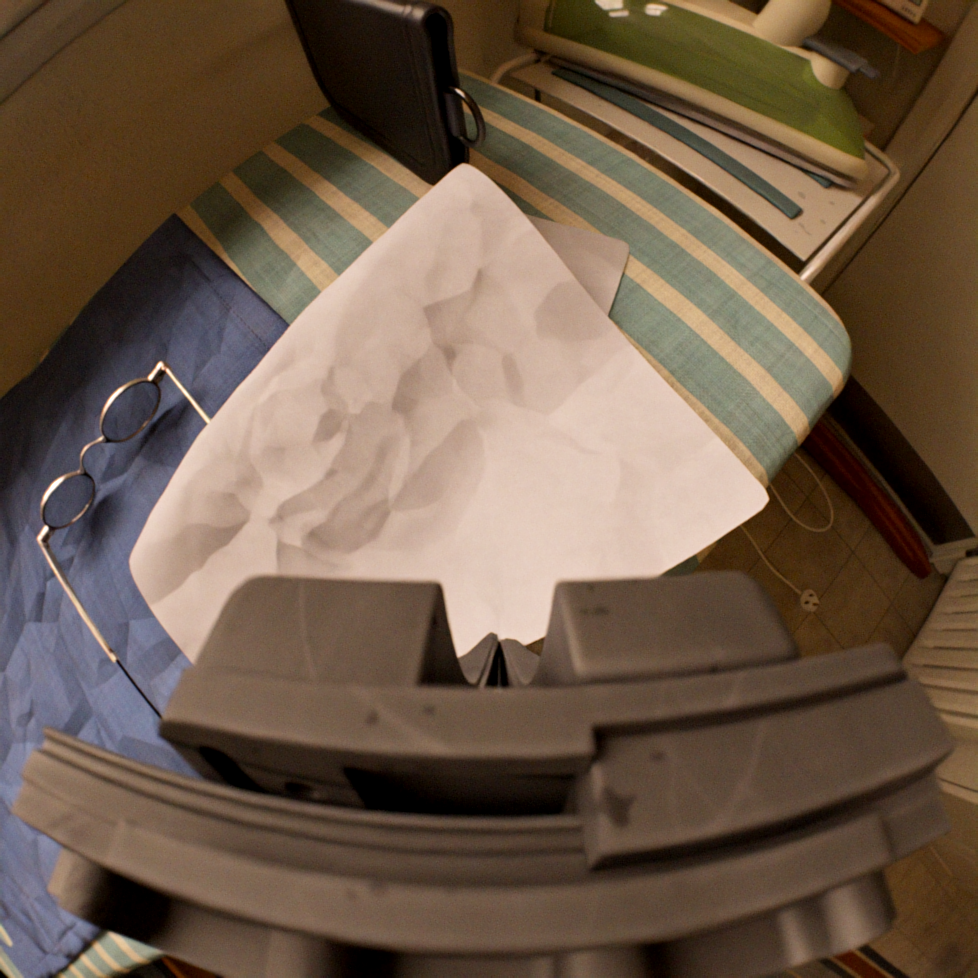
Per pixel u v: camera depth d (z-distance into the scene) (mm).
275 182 236
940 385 701
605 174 219
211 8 163
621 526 137
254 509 154
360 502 164
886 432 923
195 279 216
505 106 240
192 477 150
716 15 182
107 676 165
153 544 150
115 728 158
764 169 241
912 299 647
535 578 138
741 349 189
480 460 169
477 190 168
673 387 186
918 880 724
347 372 159
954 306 569
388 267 161
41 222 188
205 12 162
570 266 203
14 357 233
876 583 985
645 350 191
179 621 152
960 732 505
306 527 160
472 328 167
